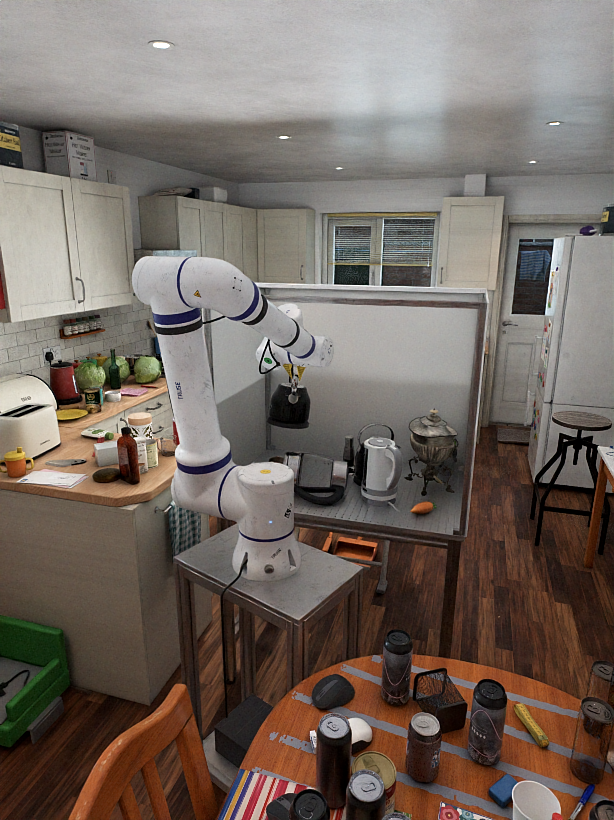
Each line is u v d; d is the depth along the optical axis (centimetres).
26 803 183.1
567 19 159.2
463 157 402.6
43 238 286.9
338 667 140.6
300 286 212.8
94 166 332.8
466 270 505.2
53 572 218.0
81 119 289.7
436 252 552.1
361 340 238.4
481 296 183.6
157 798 93.7
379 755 104.0
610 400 394.1
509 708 128.5
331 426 252.9
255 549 152.8
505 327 558.4
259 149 375.4
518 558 329.9
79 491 203.7
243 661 199.1
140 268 134.1
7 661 225.4
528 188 504.6
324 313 239.8
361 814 89.4
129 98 247.8
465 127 302.5
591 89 228.8
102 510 202.3
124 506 201.1
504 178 508.0
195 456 152.4
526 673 240.7
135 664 218.4
